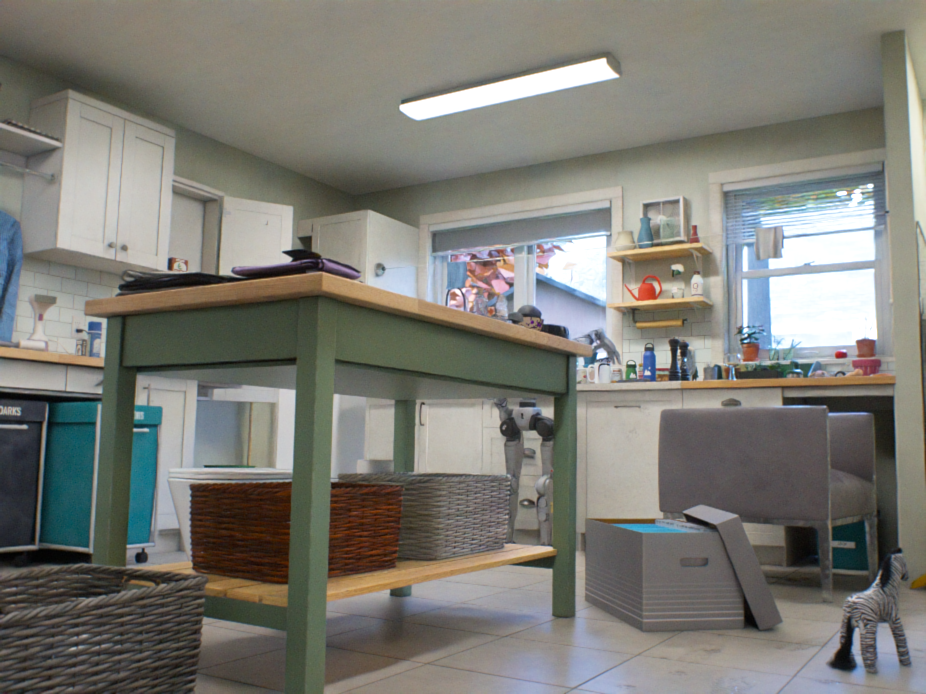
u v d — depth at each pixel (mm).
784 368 4585
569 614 2858
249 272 2013
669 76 4458
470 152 5666
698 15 3824
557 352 2888
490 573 3865
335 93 4754
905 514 3695
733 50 4151
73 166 4270
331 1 3765
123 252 4499
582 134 5305
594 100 4786
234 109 5000
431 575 2267
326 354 1891
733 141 5177
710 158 5240
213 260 5299
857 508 3516
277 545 2045
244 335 2000
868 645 2161
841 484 3417
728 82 4512
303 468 1853
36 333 3911
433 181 6295
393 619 2778
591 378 4971
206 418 5346
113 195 4461
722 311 5094
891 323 4624
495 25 3957
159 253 4694
